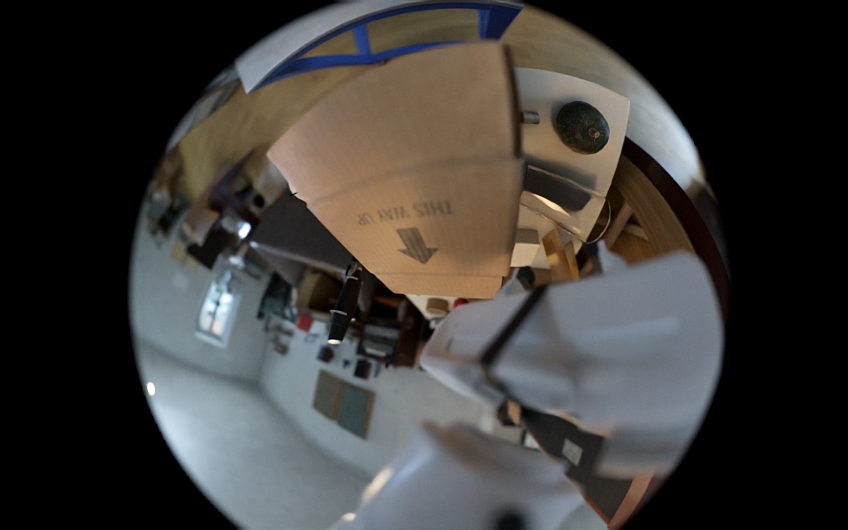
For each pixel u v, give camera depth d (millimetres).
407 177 107
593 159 135
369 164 99
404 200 128
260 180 929
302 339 2973
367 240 186
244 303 2775
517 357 81
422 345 1899
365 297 1135
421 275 239
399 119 68
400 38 192
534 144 160
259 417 1674
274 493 484
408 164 98
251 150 617
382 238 178
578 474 131
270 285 2156
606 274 62
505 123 60
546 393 57
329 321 2082
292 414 2277
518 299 109
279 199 703
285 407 2380
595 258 85
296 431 1979
